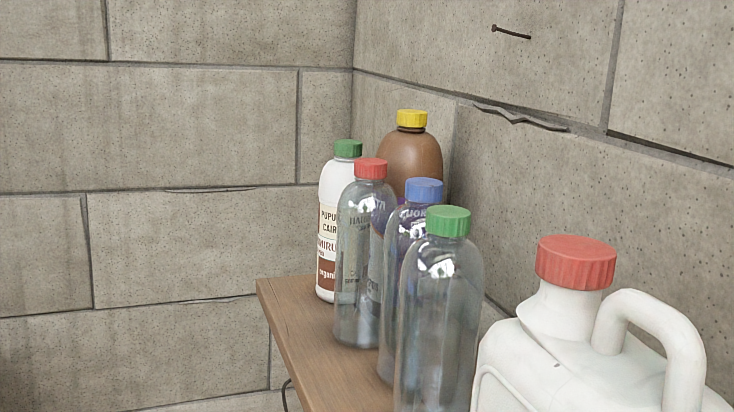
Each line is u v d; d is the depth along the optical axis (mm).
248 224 1125
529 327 361
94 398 1122
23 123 959
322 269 761
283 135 1100
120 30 968
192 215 1087
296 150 1118
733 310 393
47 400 1094
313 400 569
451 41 742
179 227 1085
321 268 763
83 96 976
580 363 329
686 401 285
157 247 1082
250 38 1036
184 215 1082
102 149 1007
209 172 1075
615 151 488
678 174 430
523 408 338
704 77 408
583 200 527
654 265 454
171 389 1167
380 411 558
